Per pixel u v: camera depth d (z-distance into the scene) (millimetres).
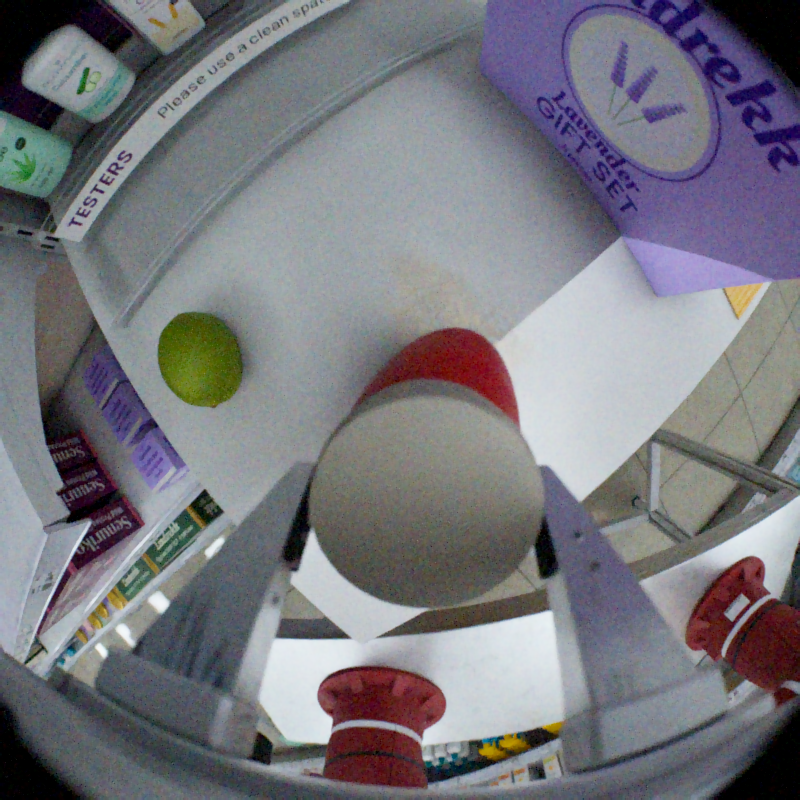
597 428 247
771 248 94
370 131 229
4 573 177
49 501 168
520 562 74
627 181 174
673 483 1127
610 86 121
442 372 102
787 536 364
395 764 291
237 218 245
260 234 246
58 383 507
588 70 123
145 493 533
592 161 192
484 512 73
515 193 228
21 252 232
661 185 147
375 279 245
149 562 694
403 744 331
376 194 236
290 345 256
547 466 94
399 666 437
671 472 1122
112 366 434
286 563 74
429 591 77
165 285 257
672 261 184
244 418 266
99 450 532
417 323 247
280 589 70
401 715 381
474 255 238
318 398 259
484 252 237
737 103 59
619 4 65
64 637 669
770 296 972
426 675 437
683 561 389
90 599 606
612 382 241
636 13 63
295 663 451
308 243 245
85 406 524
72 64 98
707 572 385
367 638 286
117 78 149
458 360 106
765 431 1056
